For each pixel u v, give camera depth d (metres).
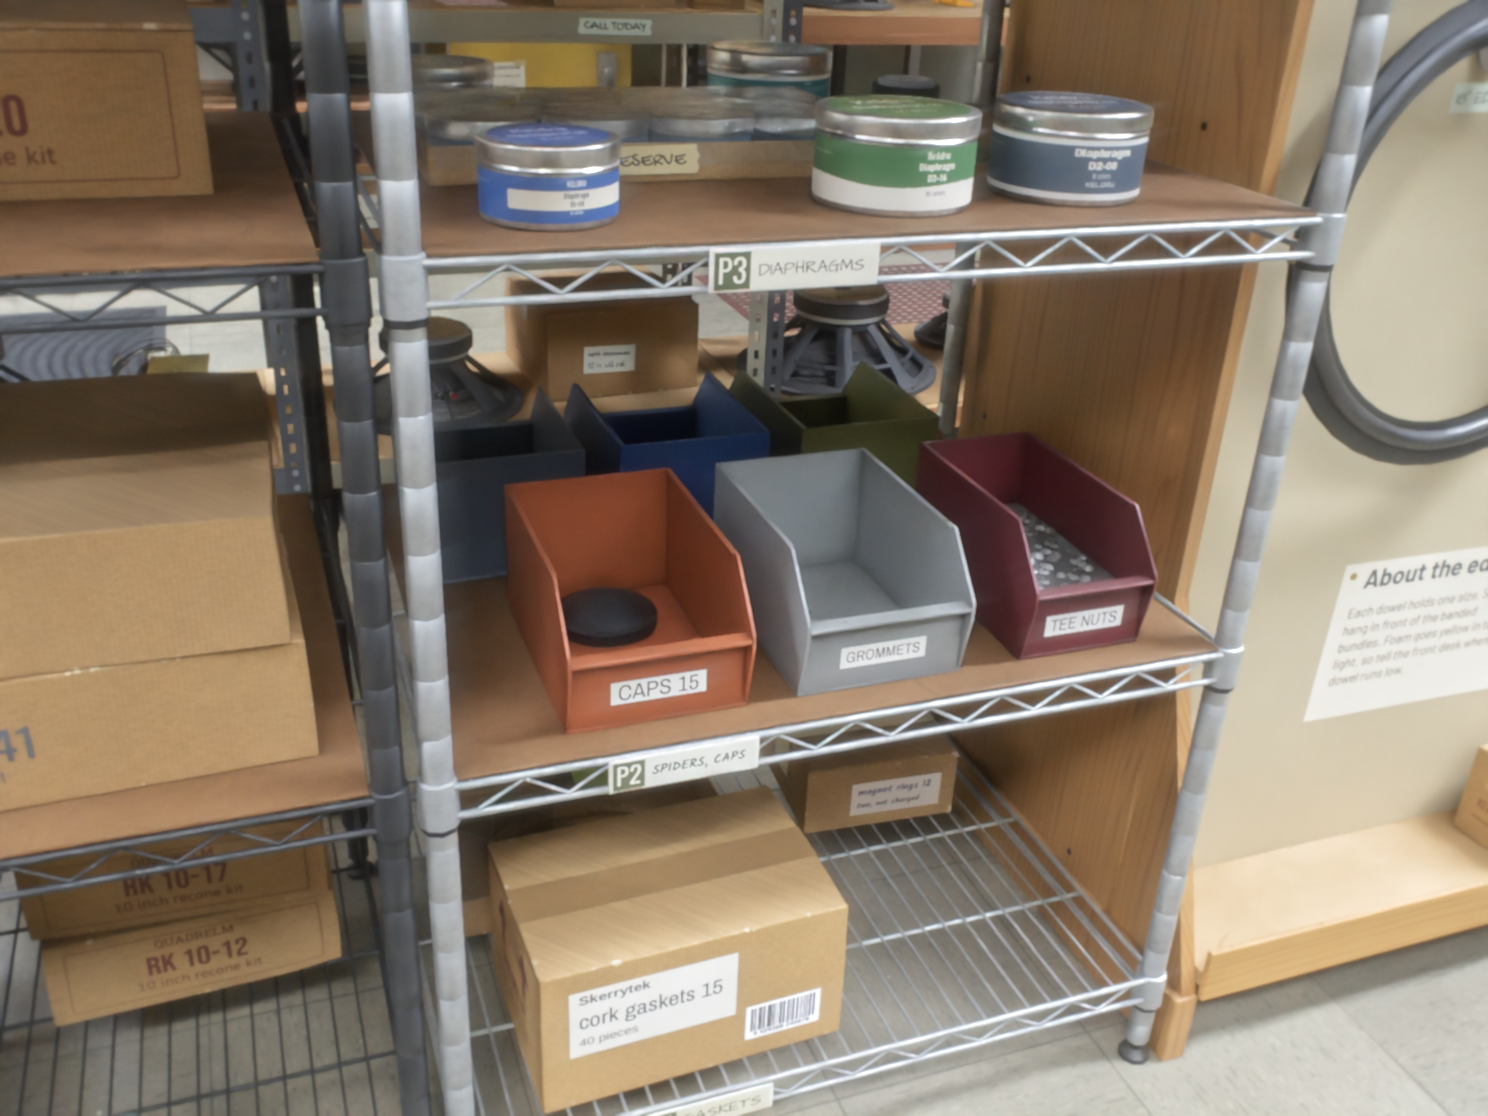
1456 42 1.166
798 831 1.375
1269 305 1.282
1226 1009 1.564
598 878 1.299
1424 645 1.575
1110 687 1.513
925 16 2.599
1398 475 1.440
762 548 1.191
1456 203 1.307
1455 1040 1.536
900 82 1.423
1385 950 1.537
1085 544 1.319
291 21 2.230
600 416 1.381
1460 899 1.545
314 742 1.043
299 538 1.385
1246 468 1.361
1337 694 1.559
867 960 1.611
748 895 1.287
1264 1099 1.449
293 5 2.232
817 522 1.350
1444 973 1.632
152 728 0.988
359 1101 1.397
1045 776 1.666
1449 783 1.709
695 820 1.385
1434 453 1.363
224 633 0.974
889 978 1.586
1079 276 1.477
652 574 1.310
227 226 0.895
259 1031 1.475
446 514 1.279
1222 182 1.203
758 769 1.948
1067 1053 1.495
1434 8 1.203
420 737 1.006
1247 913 1.537
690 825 1.378
